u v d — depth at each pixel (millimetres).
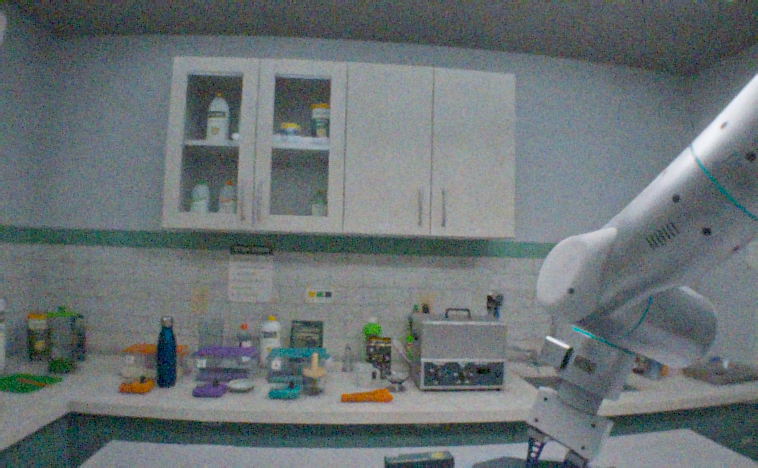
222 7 1690
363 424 1330
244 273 1893
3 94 1568
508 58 2037
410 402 1388
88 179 1854
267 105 1614
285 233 1798
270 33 1917
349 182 1630
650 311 444
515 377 1701
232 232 1838
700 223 345
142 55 1893
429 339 1497
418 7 1685
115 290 1844
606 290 430
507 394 1485
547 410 598
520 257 2002
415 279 1957
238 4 1671
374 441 1331
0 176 1596
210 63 1601
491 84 1691
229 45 1928
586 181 2049
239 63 1611
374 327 1777
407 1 1645
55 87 1852
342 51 1971
